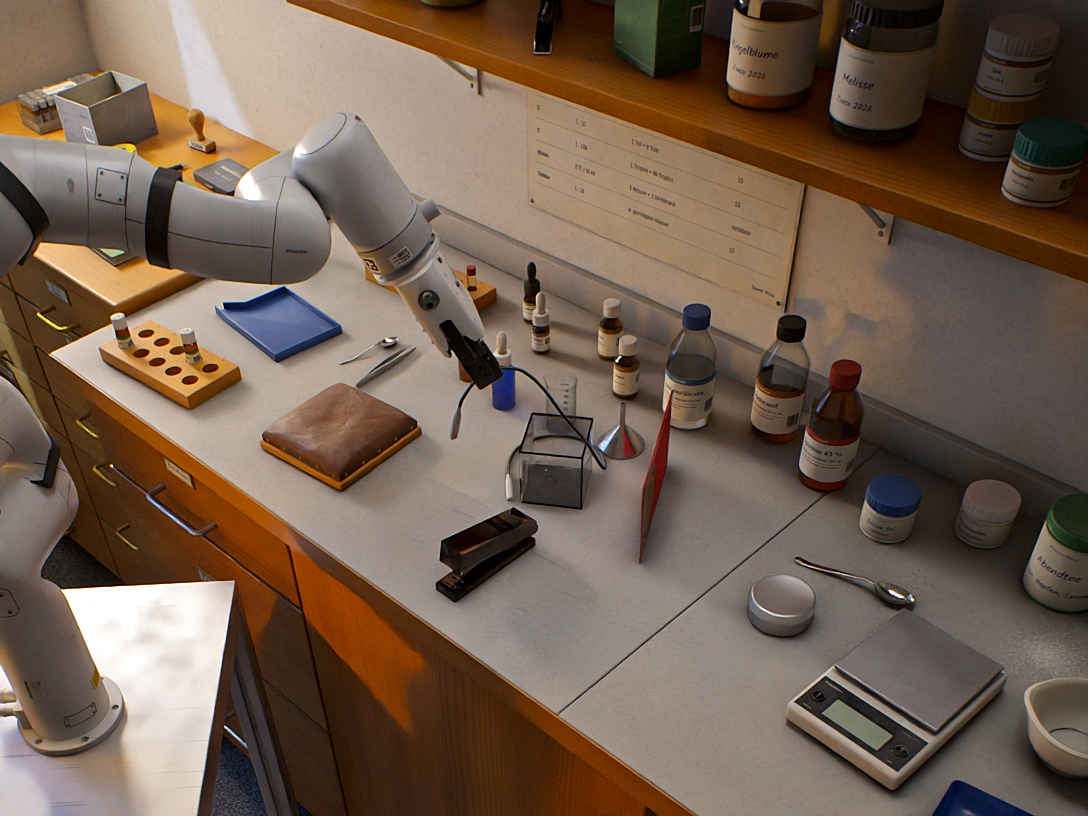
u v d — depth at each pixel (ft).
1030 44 3.298
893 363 4.559
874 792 3.607
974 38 3.688
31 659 4.168
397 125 5.904
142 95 6.779
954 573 4.243
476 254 5.918
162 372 5.231
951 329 4.299
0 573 3.838
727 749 3.745
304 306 5.674
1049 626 4.045
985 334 4.213
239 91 6.737
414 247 3.656
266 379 5.286
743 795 3.621
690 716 3.844
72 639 4.260
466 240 5.915
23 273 6.402
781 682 3.927
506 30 4.465
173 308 5.742
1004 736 3.731
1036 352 4.110
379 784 5.690
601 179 5.104
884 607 4.142
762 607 4.030
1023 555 4.291
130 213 3.303
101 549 8.260
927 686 3.724
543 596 4.257
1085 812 3.523
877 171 3.547
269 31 6.235
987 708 3.812
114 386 5.303
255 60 6.464
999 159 3.543
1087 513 3.940
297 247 3.375
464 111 5.505
